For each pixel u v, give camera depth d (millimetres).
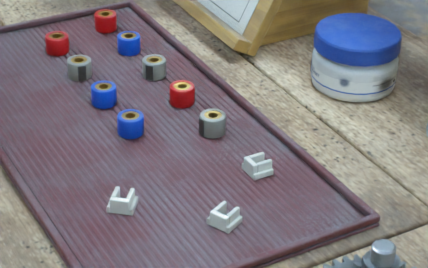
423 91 706
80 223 557
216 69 728
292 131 654
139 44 738
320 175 603
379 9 900
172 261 530
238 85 708
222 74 722
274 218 565
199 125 640
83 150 623
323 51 680
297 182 599
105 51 744
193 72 718
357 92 681
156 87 696
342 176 610
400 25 872
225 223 549
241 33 742
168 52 746
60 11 810
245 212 571
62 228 554
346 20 703
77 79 700
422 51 762
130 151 623
